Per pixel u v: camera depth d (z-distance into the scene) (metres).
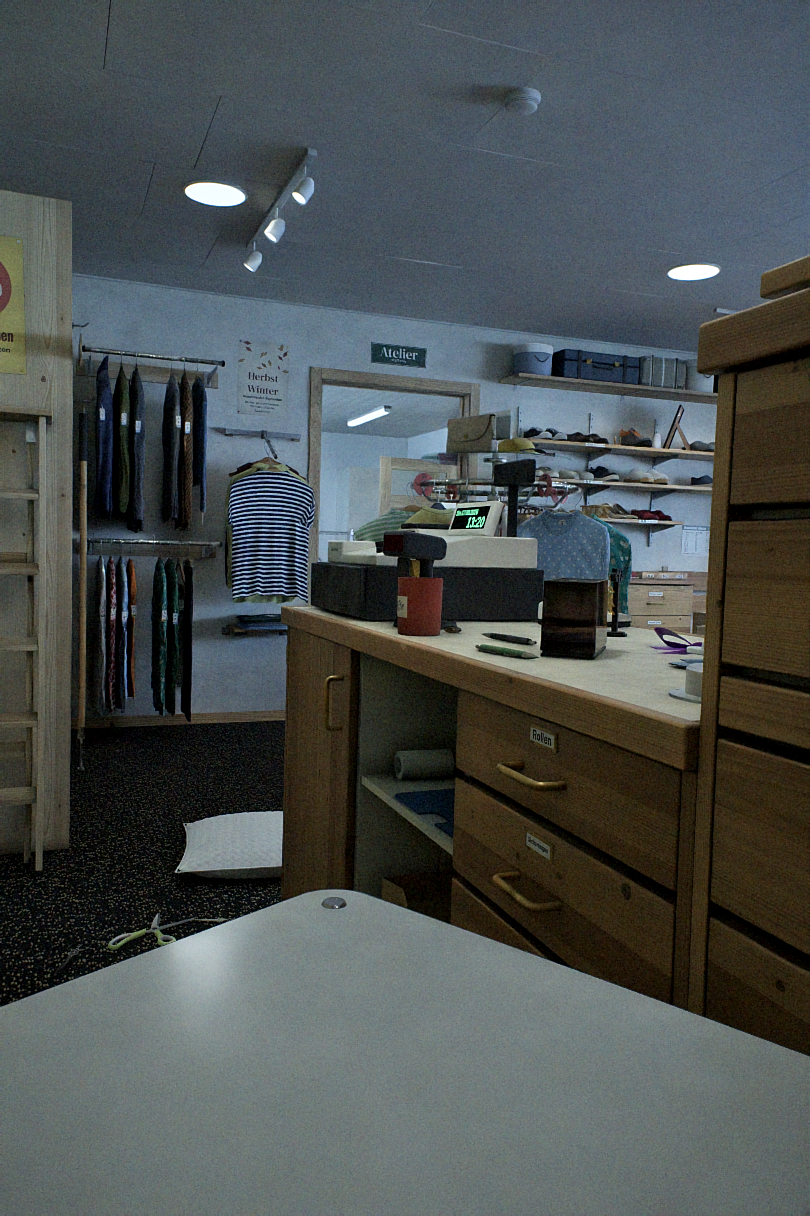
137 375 4.677
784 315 0.685
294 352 5.421
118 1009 0.334
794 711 0.691
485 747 1.179
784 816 0.700
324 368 5.479
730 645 0.755
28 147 3.414
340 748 1.772
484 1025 0.329
